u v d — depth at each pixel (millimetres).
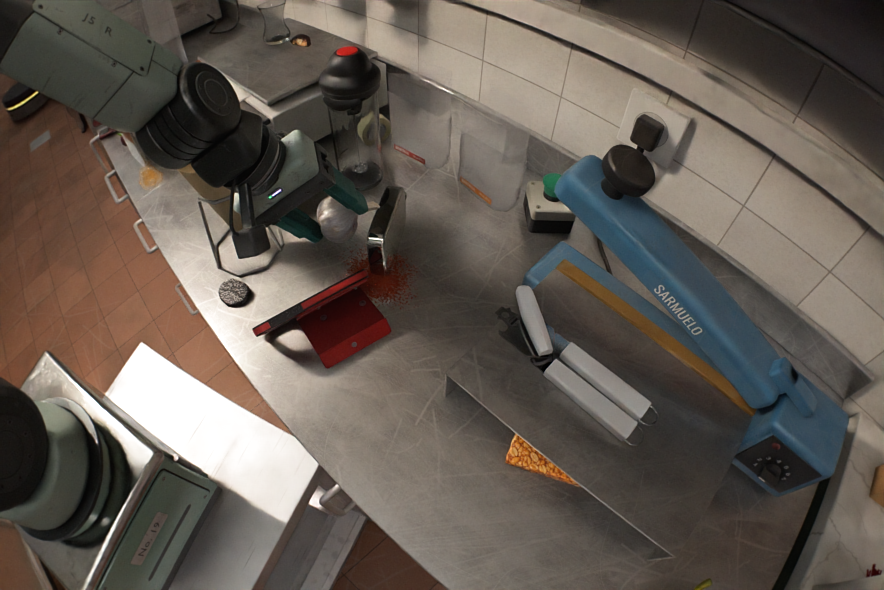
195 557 497
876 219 347
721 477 384
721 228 548
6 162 2200
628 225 404
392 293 582
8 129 2495
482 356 463
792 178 428
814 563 363
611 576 383
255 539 527
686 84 446
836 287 448
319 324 542
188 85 282
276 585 852
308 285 583
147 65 248
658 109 504
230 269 593
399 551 1139
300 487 580
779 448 366
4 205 1921
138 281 1637
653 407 424
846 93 319
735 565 378
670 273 395
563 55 565
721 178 506
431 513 424
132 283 1630
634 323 494
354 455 457
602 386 433
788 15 248
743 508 418
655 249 400
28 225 1818
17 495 225
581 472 393
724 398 437
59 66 194
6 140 2389
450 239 639
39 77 191
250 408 1368
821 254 445
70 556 284
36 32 162
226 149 342
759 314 557
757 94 404
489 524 419
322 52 739
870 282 402
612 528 415
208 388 658
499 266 615
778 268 508
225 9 1153
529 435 414
